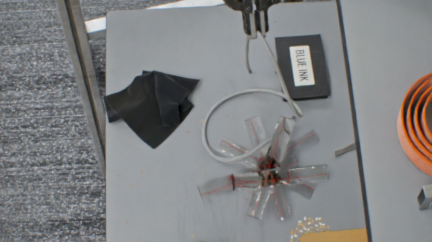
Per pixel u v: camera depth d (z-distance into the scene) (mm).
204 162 1399
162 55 1483
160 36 1499
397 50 974
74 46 1775
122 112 1414
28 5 2606
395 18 992
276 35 1499
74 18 1693
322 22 1510
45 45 2546
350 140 1414
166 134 1419
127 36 1500
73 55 1802
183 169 1394
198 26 1508
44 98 2471
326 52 1485
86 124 2436
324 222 1355
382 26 987
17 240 2291
